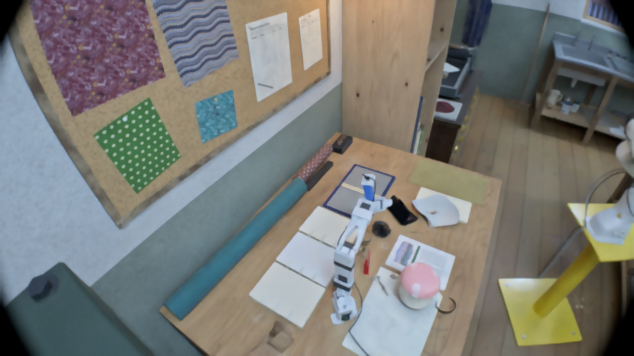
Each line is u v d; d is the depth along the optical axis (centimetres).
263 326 89.3
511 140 308.6
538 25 312.3
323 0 117.9
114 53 58.8
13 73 44.0
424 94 192.0
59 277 43.4
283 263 104.1
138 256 81.8
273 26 98.1
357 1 128.1
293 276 100.0
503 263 197.6
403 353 80.8
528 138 310.2
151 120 71.7
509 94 376.4
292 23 106.3
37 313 37.9
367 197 93.1
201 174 93.7
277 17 98.3
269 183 129.0
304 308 91.2
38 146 52.2
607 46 278.4
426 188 132.1
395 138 160.3
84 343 35.3
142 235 81.1
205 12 74.5
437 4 156.4
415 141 186.1
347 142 155.9
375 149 156.5
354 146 159.6
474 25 339.9
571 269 138.8
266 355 80.8
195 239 100.4
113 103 62.3
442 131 204.1
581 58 291.1
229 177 105.6
